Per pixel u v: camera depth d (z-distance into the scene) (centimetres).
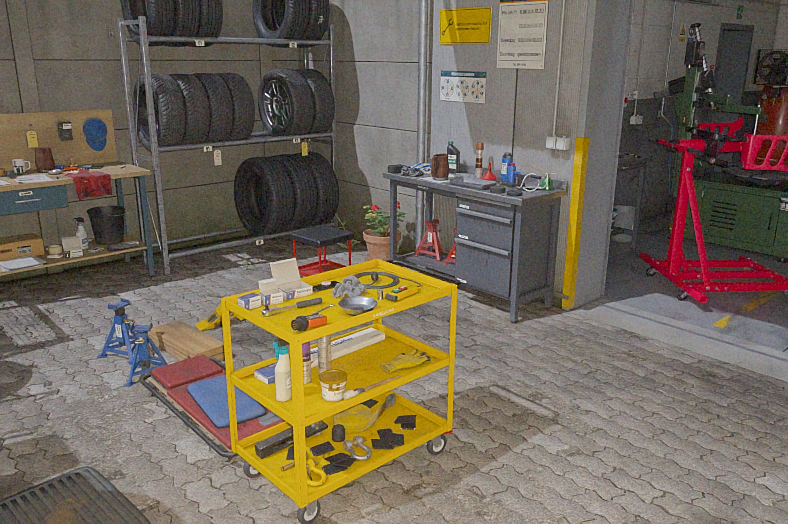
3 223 503.1
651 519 256.3
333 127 609.0
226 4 584.0
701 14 713.0
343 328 235.9
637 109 665.6
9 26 478.1
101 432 311.7
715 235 623.7
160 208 514.4
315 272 515.1
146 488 272.0
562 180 444.4
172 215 593.1
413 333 425.6
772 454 299.1
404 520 254.5
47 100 504.9
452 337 278.6
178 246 603.5
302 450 234.9
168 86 498.7
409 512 259.0
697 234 482.1
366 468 260.7
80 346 402.6
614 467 288.8
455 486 274.8
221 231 600.2
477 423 322.2
